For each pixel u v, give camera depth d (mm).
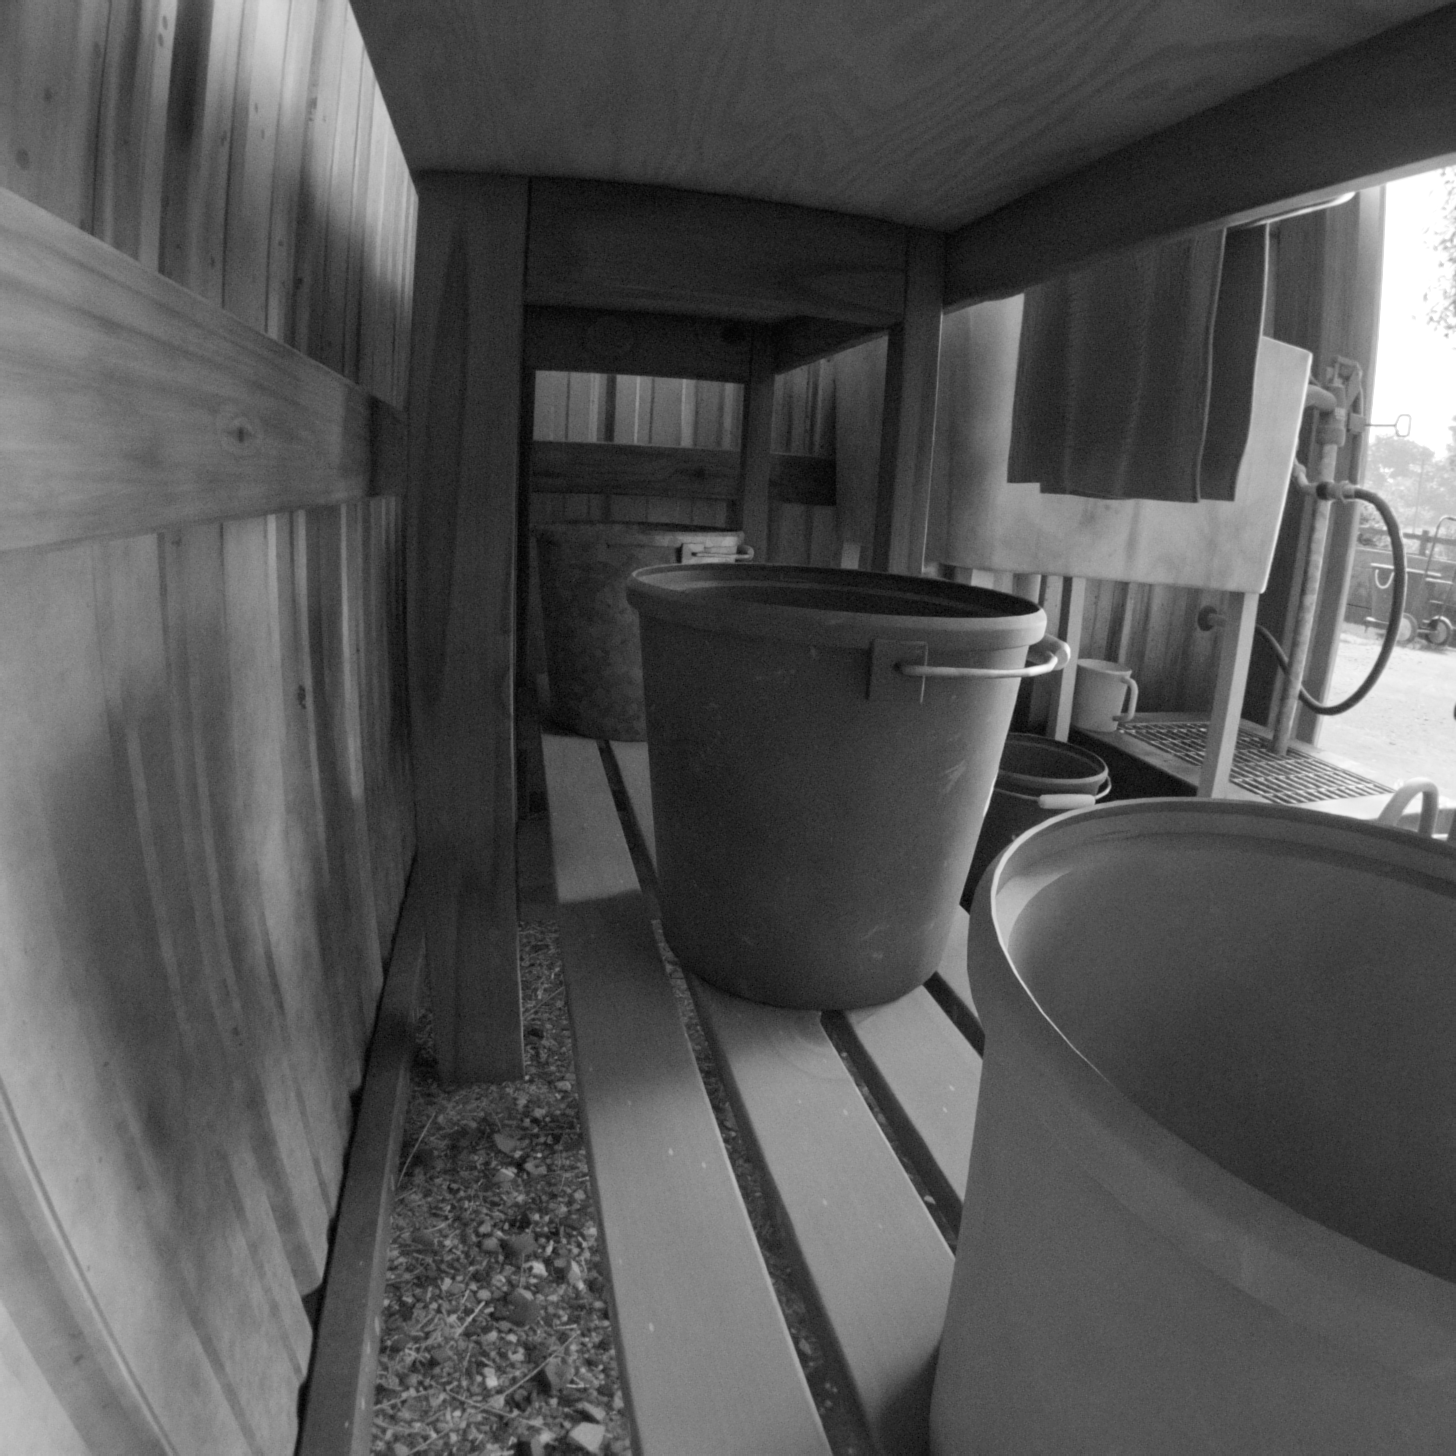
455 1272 566
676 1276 285
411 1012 837
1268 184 342
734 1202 325
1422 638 5573
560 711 981
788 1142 362
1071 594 1436
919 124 463
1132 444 529
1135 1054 268
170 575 363
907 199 603
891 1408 230
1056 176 513
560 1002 948
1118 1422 123
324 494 484
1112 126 421
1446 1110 209
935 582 587
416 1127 719
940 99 425
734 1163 709
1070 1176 135
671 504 1454
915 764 416
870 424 1140
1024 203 557
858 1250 300
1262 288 447
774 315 1100
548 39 380
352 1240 540
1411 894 227
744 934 461
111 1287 232
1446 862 224
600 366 1125
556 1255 596
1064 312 612
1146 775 1361
